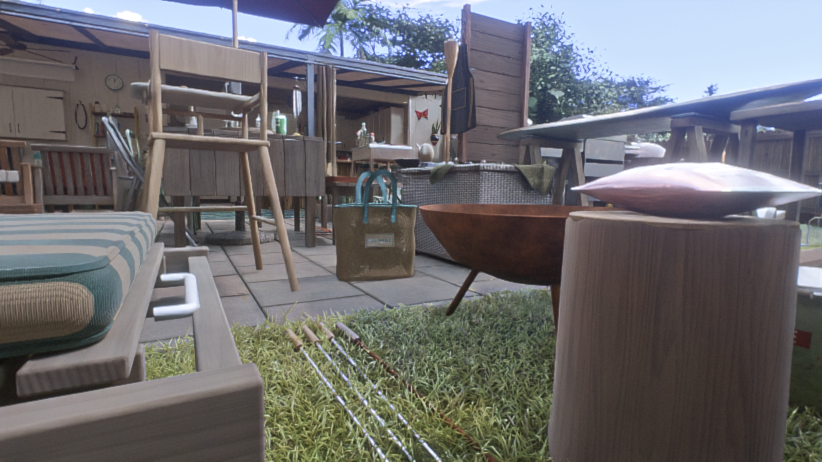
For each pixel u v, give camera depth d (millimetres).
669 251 473
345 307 1432
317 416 751
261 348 1034
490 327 1252
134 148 3458
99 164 4418
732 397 461
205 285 555
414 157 9381
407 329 1223
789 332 484
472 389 840
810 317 749
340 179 2888
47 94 6095
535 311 1379
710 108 1792
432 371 945
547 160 4552
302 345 1041
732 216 596
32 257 258
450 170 2175
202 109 9060
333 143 5331
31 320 237
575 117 4159
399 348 1044
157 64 1324
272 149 2562
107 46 6472
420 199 2484
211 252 2560
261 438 260
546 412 751
